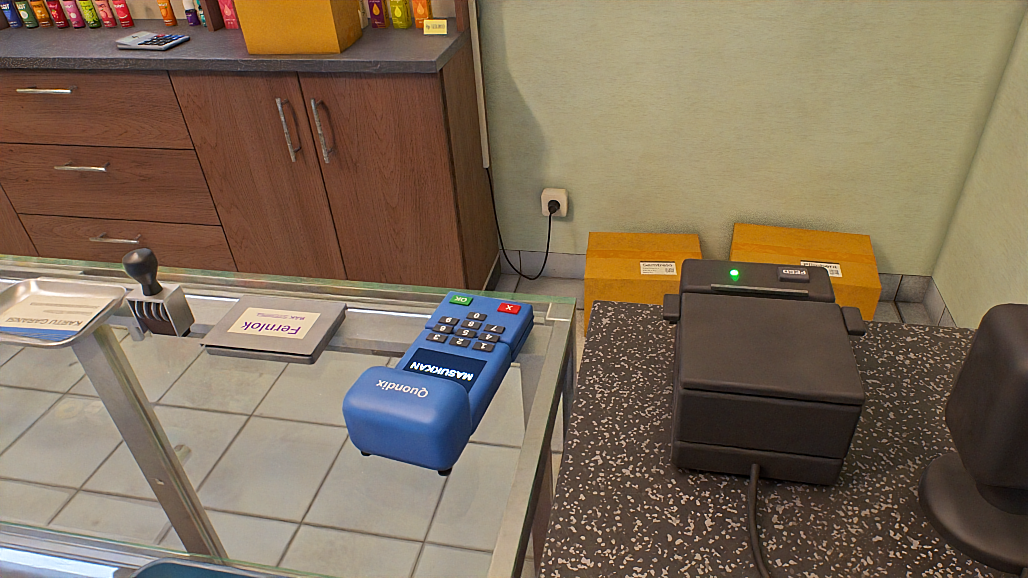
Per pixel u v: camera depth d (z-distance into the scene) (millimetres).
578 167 2084
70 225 2126
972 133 1800
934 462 432
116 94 1812
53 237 2172
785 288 471
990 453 352
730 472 437
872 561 390
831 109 1837
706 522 417
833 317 441
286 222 1947
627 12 1799
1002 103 1697
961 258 1862
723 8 1747
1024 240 1547
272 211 1934
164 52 1737
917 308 2093
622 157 2036
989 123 1758
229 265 2089
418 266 1943
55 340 597
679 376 407
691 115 1922
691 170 2016
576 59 1896
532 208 2199
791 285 474
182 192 1960
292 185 1869
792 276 476
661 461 458
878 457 451
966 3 1634
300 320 586
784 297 468
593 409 501
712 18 1765
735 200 2043
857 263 1852
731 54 1807
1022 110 1598
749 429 412
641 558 399
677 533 412
